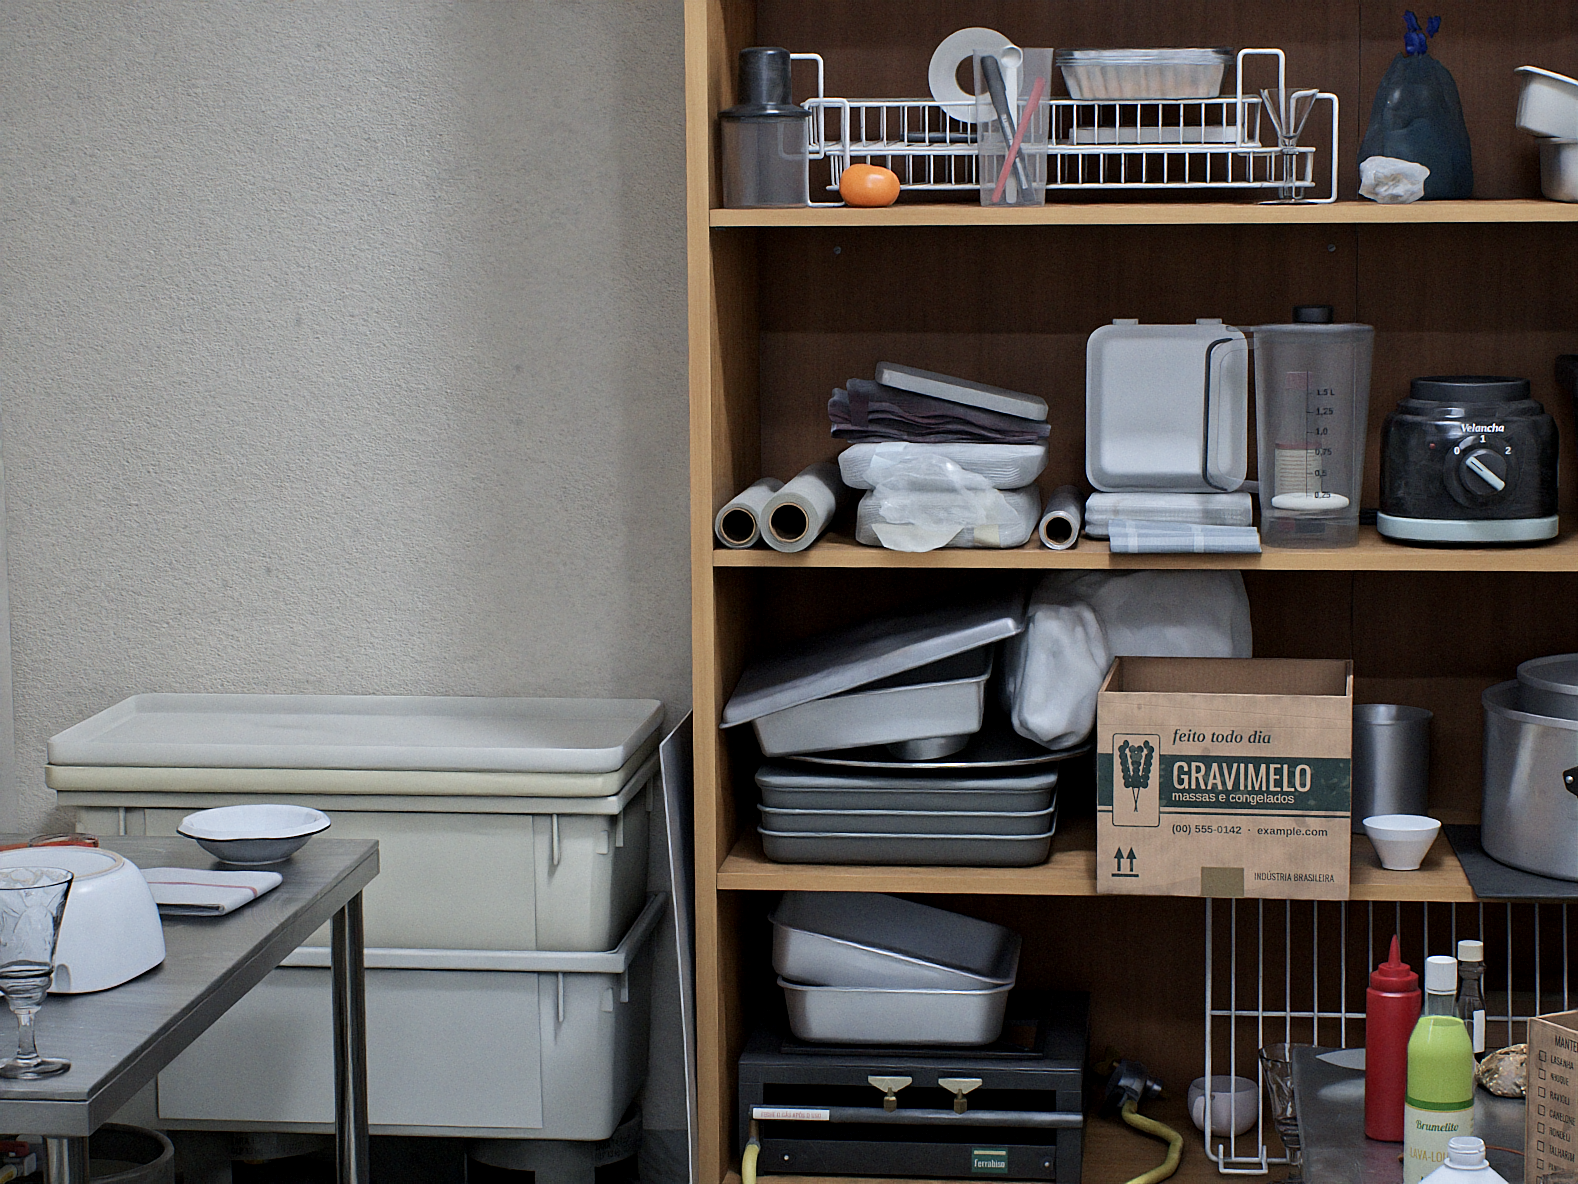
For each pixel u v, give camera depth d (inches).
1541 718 151.89
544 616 174.63
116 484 176.39
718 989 157.18
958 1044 159.69
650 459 172.91
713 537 154.47
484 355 173.22
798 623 172.52
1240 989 172.30
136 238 174.56
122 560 176.89
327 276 173.65
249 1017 164.60
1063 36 167.15
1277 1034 172.37
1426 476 151.82
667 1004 176.55
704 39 151.18
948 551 153.05
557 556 174.14
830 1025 159.96
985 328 169.46
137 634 177.31
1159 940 172.46
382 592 175.47
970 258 169.10
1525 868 153.64
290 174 173.19
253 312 174.35
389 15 171.53
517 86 171.23
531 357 172.95
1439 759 169.60
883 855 157.14
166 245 174.43
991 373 169.72
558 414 173.17
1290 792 149.13
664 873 175.65
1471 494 151.08
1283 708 148.70
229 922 134.83
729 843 160.66
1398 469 152.88
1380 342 167.27
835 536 159.24
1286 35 165.88
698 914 156.43
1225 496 157.13
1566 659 161.96
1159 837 150.37
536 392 173.16
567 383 172.91
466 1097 164.03
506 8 170.79
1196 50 152.51
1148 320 168.46
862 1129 165.52
